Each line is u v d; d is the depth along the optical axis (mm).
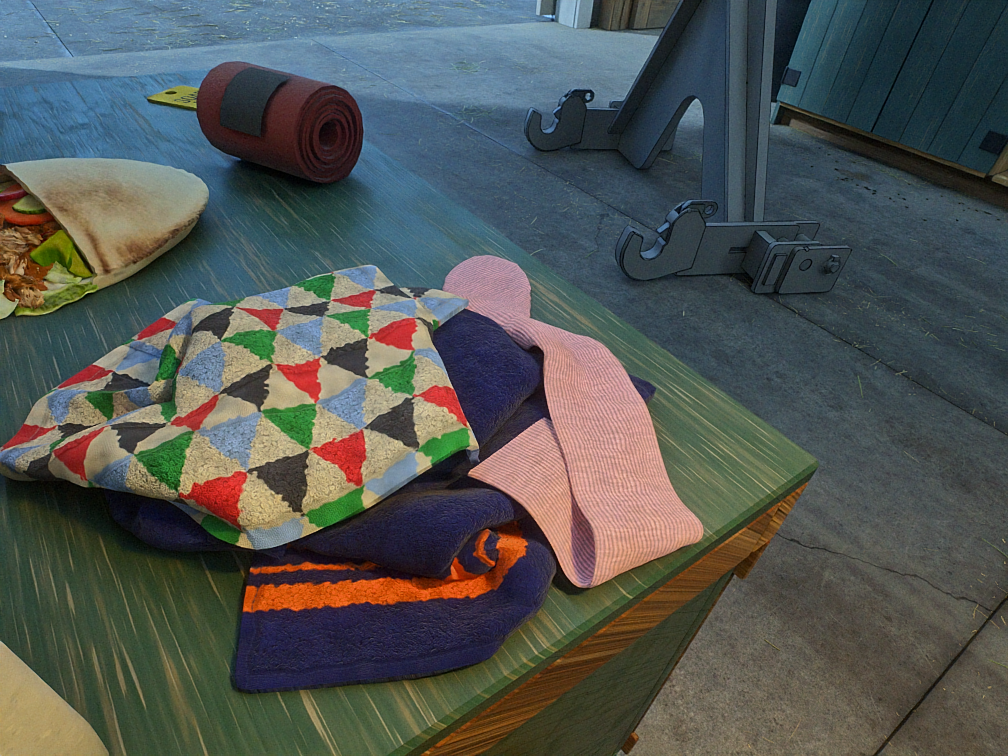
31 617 252
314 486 263
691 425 370
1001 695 817
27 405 341
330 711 234
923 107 2142
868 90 2261
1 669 158
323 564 277
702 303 1497
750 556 423
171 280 443
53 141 612
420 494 279
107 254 425
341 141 576
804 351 1380
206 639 251
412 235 519
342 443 280
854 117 2333
